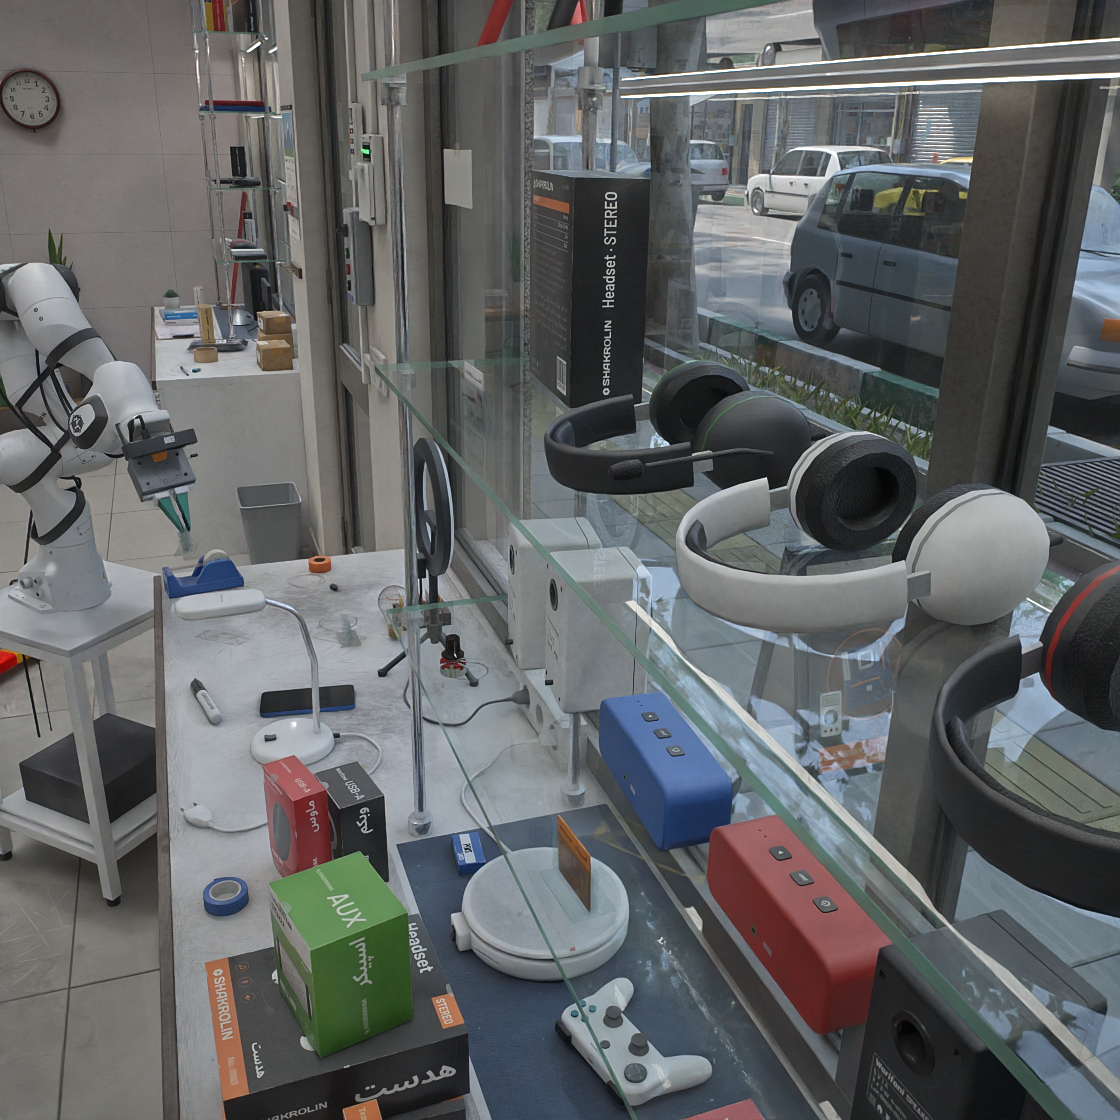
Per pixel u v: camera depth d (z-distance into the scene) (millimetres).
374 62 2169
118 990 2144
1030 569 571
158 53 5437
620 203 976
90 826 2297
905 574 557
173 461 1956
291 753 1607
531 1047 1122
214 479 4191
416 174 2164
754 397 767
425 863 1401
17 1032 2036
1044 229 691
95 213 5600
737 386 875
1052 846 368
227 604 1517
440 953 1248
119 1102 1896
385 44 1102
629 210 980
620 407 893
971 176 718
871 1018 583
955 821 409
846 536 680
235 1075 900
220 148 5690
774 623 569
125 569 2517
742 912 785
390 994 935
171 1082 1071
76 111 5406
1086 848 359
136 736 2560
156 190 5659
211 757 1626
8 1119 1855
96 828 2290
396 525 2521
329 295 3639
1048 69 604
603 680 1079
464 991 1194
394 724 1726
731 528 685
